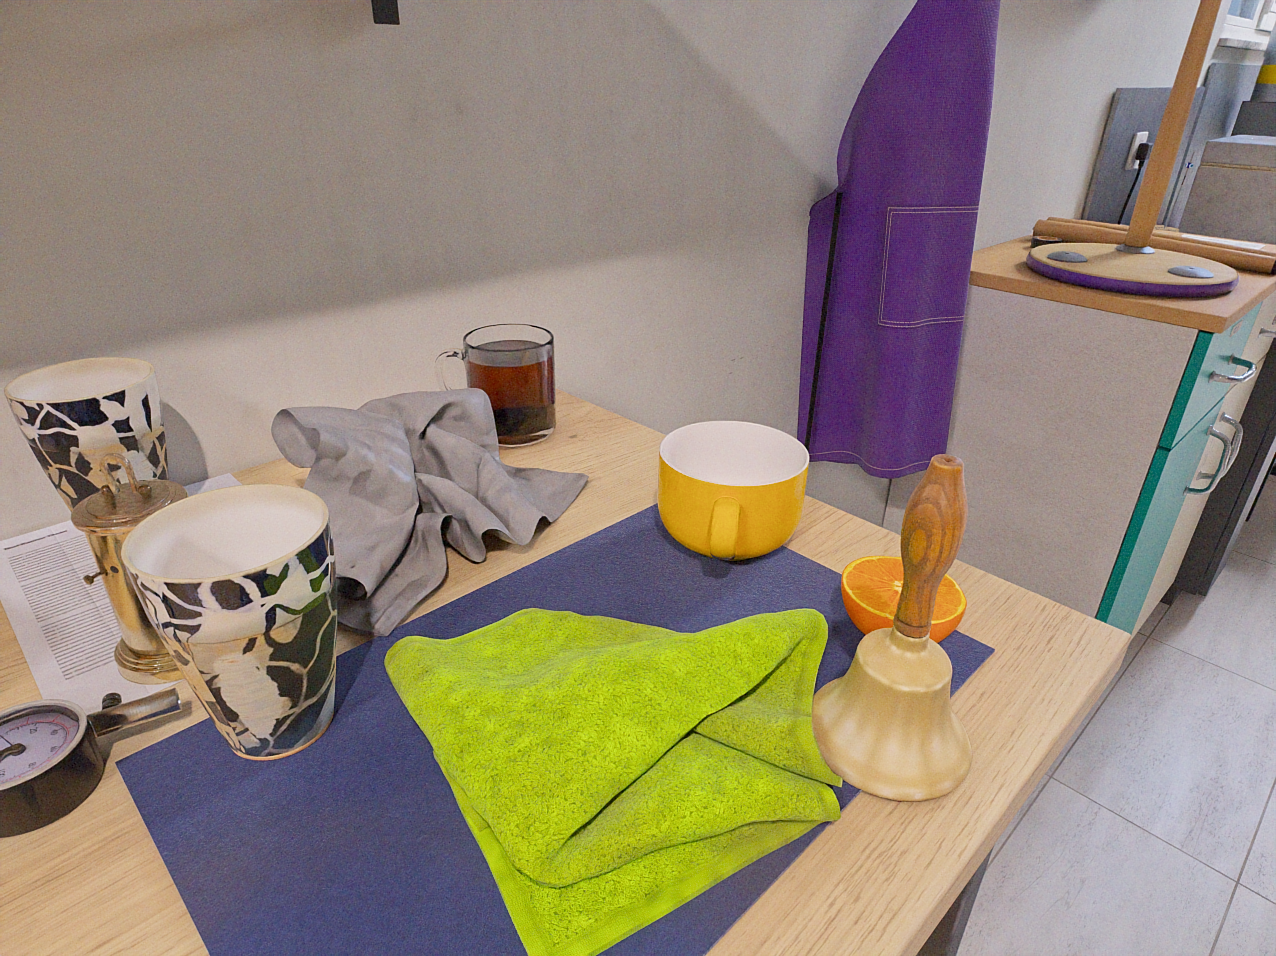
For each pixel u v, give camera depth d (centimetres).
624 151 83.3
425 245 70.9
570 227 81.7
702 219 95.4
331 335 67.7
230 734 37.0
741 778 34.6
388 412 61.5
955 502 32.5
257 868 33.1
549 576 52.3
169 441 61.4
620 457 69.0
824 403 126.6
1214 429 145.1
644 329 94.9
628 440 72.1
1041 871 134.0
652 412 101.4
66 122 50.4
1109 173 186.7
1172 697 172.0
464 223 72.9
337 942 30.4
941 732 37.3
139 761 38.0
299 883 32.5
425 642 42.8
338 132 62.3
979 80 105.5
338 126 62.1
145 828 35.0
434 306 73.7
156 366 59.0
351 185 64.5
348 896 32.1
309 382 67.8
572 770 33.1
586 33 75.0
